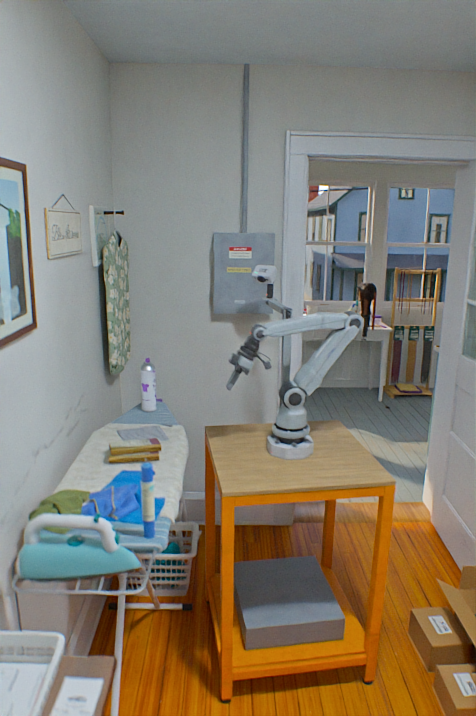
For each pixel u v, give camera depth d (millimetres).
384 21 1947
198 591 2526
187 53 2374
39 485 1647
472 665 1945
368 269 5534
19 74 1437
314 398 5405
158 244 2729
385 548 1847
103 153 2446
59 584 1839
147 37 2164
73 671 1098
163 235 2719
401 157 2640
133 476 1698
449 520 2839
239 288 2699
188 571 2449
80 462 1811
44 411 1694
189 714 1864
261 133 2605
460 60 2377
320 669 1941
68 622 1940
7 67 1355
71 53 1909
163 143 2610
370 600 1923
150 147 2614
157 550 1361
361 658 1957
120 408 2915
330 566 2486
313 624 1990
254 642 1970
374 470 1862
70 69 1903
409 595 2504
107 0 1788
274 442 1976
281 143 2618
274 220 2708
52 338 1768
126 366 2884
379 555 1850
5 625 1375
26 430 1539
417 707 1893
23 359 1514
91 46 2184
